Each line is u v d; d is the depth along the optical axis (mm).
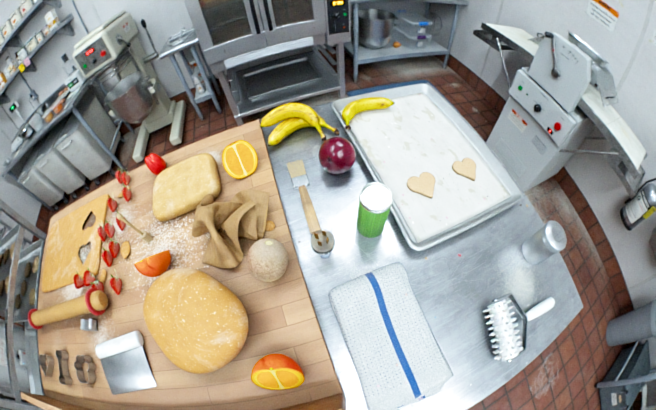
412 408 299
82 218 512
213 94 1965
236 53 1321
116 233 485
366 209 380
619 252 889
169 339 291
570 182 1343
